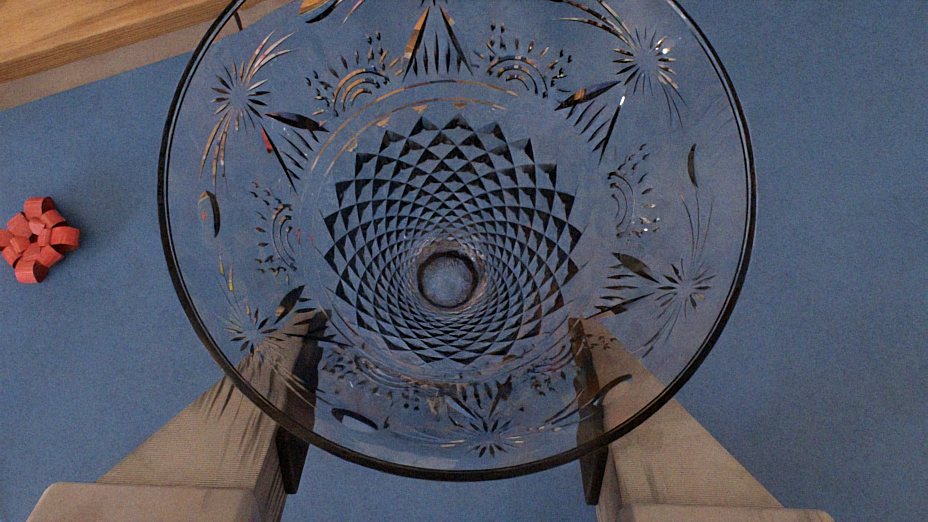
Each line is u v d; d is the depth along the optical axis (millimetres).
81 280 574
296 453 118
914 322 523
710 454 109
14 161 606
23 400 552
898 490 495
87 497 96
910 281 531
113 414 545
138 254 577
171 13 653
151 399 546
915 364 516
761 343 527
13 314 571
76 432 543
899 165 554
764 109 573
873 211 546
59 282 575
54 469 537
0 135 613
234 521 94
